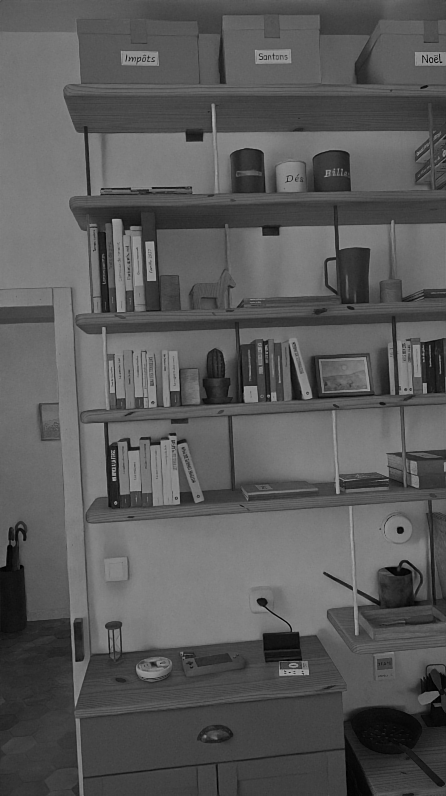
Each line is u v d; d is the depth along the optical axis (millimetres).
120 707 1702
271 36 1848
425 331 2177
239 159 1932
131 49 1809
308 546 2140
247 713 1756
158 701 1716
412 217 2077
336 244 1897
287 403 1855
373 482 1923
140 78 1813
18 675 3985
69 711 3487
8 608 4710
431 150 1952
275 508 1853
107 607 2070
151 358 1850
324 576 2146
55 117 2042
